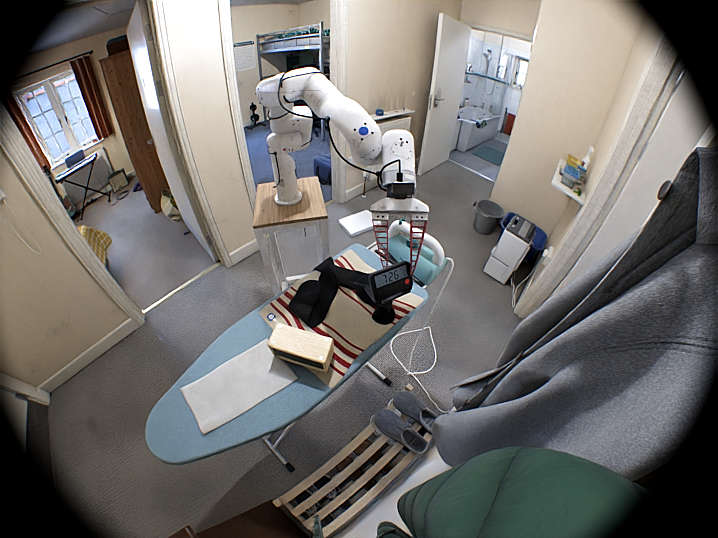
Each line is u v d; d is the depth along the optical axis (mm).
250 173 1665
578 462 77
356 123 487
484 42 3482
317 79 540
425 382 1381
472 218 2510
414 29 1817
